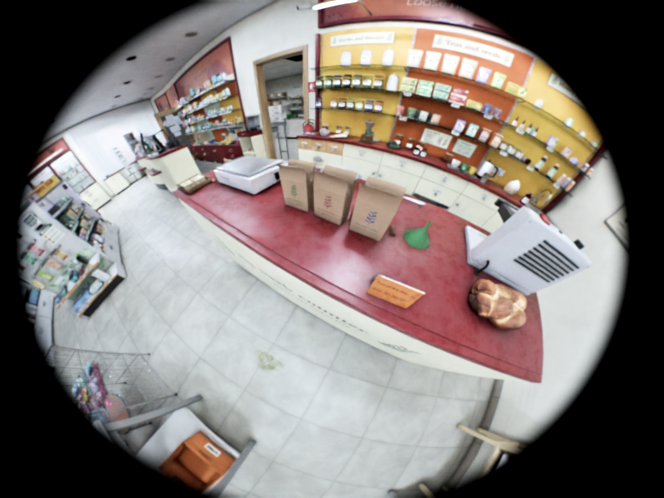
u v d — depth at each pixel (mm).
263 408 619
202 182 615
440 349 242
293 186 418
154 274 1205
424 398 639
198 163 3615
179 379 642
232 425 499
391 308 289
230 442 404
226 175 546
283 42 791
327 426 558
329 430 538
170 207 2036
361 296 308
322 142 1493
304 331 1005
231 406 595
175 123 2643
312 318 1072
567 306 374
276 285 789
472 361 206
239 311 1071
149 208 2070
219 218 465
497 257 286
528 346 179
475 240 402
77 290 646
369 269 351
